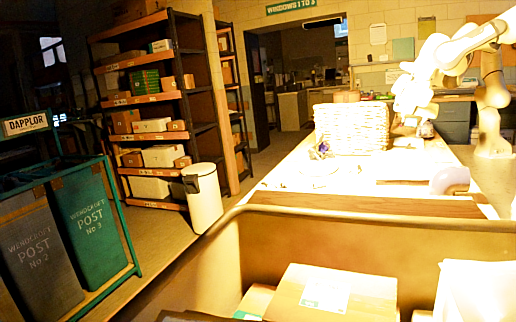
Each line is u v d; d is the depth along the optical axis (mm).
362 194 783
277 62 11437
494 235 580
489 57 1307
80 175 1606
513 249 571
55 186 1459
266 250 857
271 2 4065
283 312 573
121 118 2932
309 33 11504
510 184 1095
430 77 1022
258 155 4808
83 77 3643
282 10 4037
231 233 817
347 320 529
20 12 4856
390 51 3650
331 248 763
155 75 2774
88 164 1603
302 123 6658
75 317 1479
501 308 362
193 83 2774
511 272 412
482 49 1303
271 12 4108
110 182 1749
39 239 1369
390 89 3798
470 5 3092
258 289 838
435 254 652
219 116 2984
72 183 1557
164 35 2923
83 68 3623
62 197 1498
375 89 3877
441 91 3222
